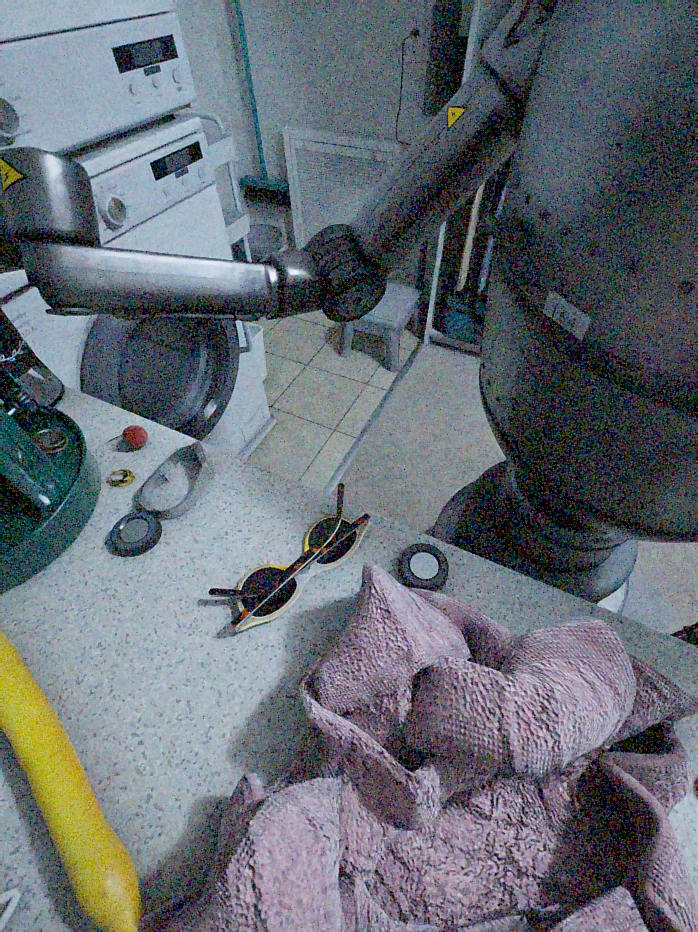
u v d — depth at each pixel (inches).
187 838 9.80
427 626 10.78
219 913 6.84
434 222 21.19
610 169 9.94
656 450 12.76
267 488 15.88
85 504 14.81
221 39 70.22
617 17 9.07
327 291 22.35
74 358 34.16
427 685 9.45
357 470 61.17
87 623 12.88
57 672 12.04
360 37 61.92
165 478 15.87
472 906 8.93
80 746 10.94
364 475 60.60
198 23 66.91
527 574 26.82
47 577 13.82
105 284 16.71
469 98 17.67
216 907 6.88
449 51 53.25
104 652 12.36
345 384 72.62
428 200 19.78
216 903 6.88
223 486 15.96
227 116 78.06
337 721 8.83
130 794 10.32
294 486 15.91
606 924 7.11
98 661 12.21
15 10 23.88
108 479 16.10
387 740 9.71
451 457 62.39
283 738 10.98
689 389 10.84
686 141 8.48
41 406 16.31
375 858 8.65
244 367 55.69
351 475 60.63
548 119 11.62
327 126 72.49
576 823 9.56
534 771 7.83
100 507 15.47
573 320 12.33
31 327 30.42
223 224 43.63
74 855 8.71
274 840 7.38
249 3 64.97
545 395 14.87
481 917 8.83
